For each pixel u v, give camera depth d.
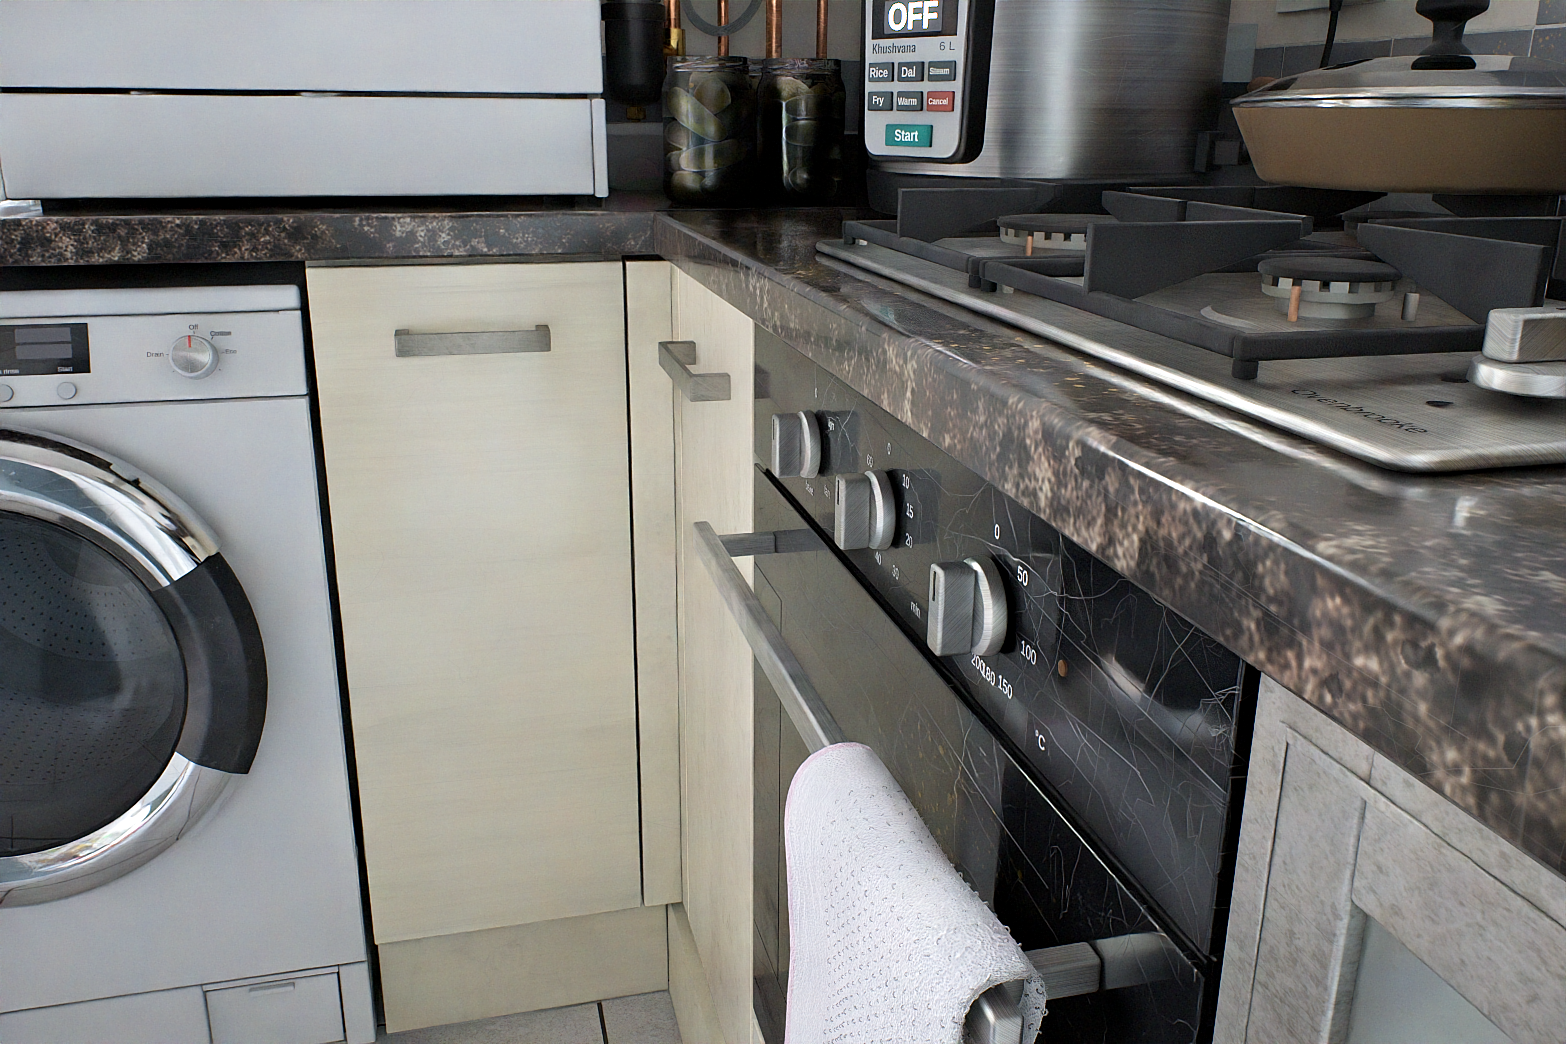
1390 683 0.265
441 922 1.371
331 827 1.305
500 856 1.365
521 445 1.241
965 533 0.540
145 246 1.090
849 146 1.522
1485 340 0.391
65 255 1.077
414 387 1.199
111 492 1.114
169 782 1.201
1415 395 0.404
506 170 1.228
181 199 1.286
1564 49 0.927
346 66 1.167
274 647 1.236
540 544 1.275
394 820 1.323
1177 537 0.341
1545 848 0.229
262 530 1.201
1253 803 0.349
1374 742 0.271
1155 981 0.408
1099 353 0.488
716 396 0.993
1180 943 0.396
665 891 1.429
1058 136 0.970
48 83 1.113
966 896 0.459
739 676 1.034
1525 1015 0.261
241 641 1.177
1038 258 0.643
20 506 1.098
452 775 1.324
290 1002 1.356
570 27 1.204
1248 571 0.310
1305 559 0.289
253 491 1.188
